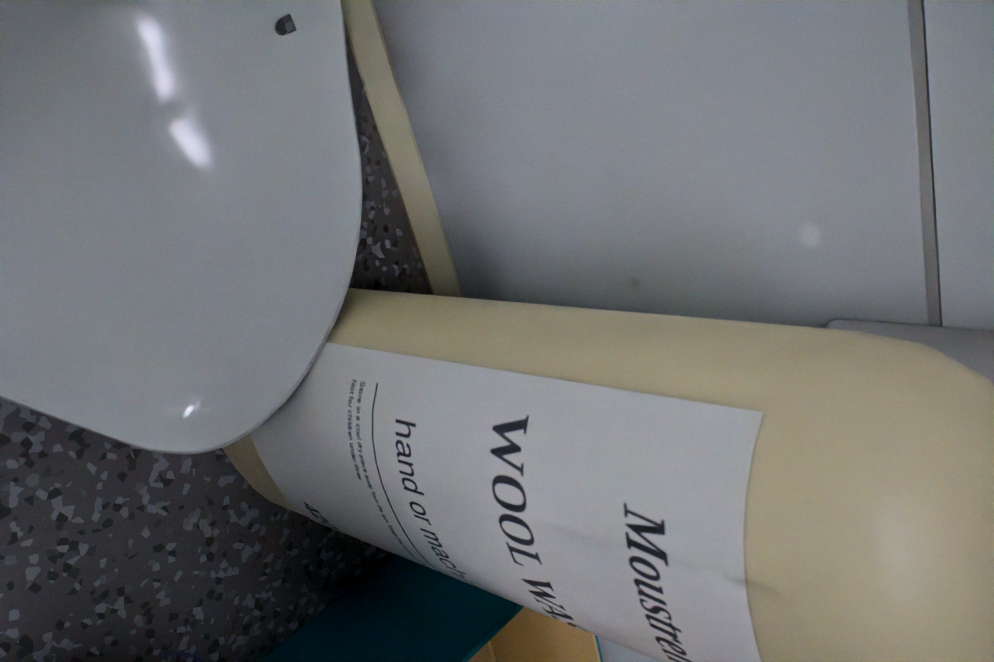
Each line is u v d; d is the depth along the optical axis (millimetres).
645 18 187
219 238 190
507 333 154
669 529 122
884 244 177
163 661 217
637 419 127
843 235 182
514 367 147
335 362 177
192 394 181
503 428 143
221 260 189
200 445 177
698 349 129
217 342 185
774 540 111
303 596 248
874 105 165
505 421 143
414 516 168
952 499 104
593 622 149
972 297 171
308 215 191
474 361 153
